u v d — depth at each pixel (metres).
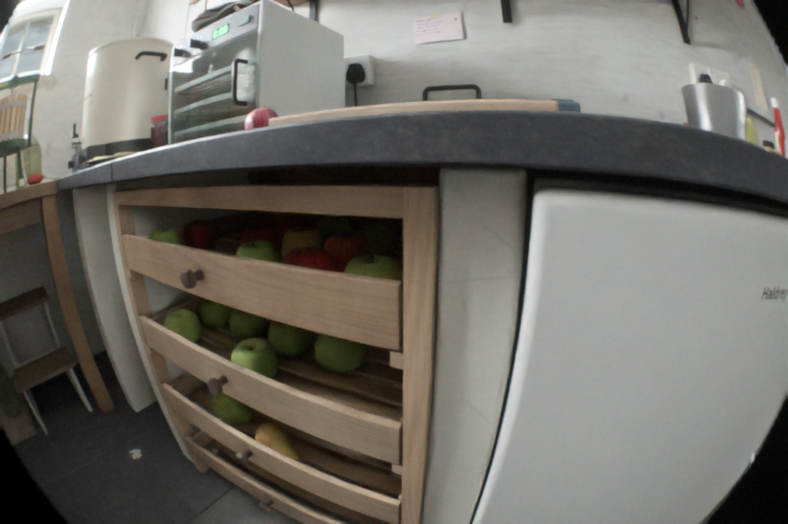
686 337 0.188
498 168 0.285
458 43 0.762
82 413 0.799
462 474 0.363
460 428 0.349
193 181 0.799
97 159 0.556
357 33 0.858
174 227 0.755
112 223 0.624
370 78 0.847
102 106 0.712
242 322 0.678
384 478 0.536
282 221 0.729
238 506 0.654
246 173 0.977
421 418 0.356
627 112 0.630
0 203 0.472
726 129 0.178
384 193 0.319
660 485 0.201
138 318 0.630
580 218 0.215
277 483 0.674
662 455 0.201
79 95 1.066
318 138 0.278
